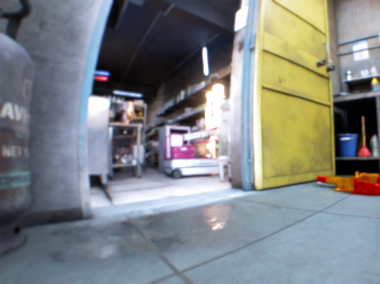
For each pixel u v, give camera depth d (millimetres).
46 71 375
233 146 1433
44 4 318
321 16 1912
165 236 481
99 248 335
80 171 510
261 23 1291
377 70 2440
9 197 210
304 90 1681
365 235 523
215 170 2502
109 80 5207
